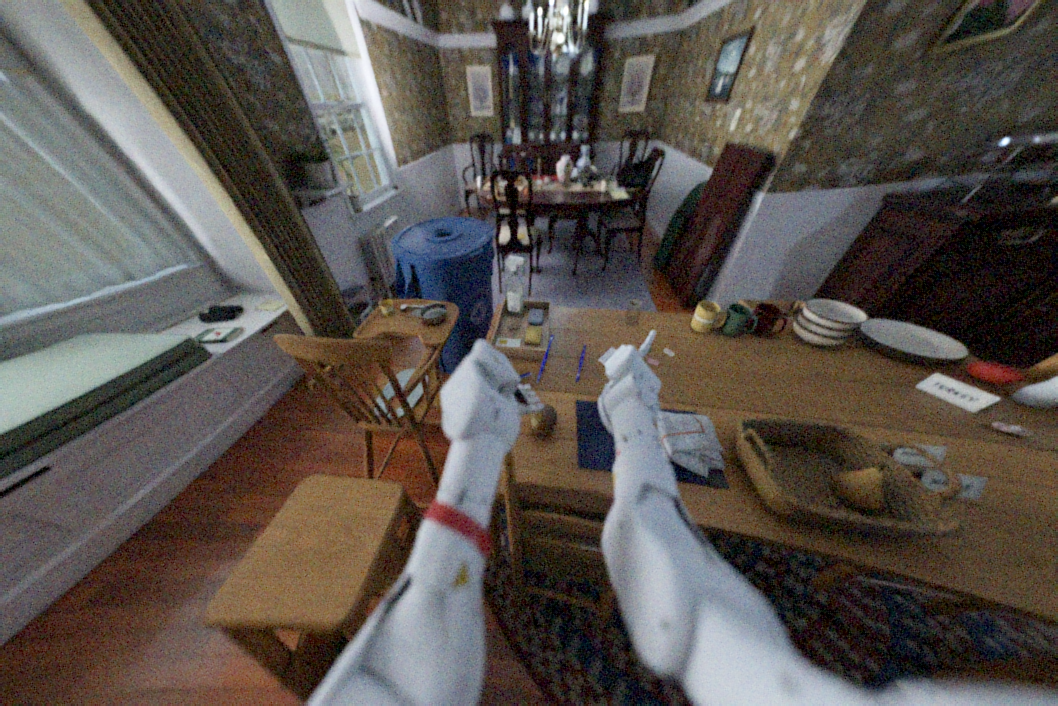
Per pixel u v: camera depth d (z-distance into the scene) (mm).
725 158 2446
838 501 726
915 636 1172
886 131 1891
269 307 2006
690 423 840
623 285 3041
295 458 1681
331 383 953
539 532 939
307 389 2067
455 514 324
